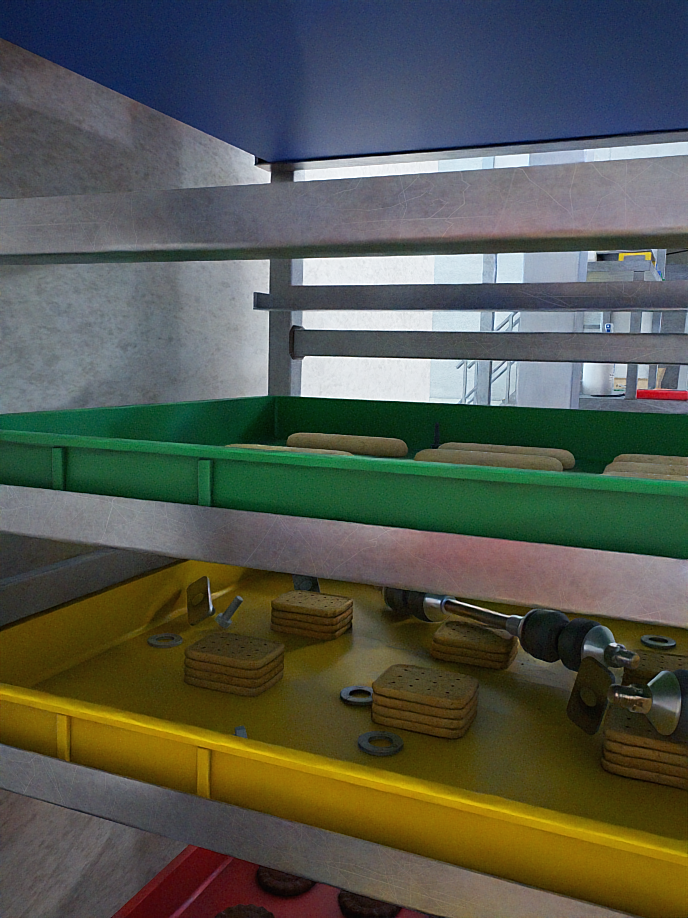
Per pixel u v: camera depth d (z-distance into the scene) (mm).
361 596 713
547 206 273
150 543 351
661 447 648
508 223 278
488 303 702
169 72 507
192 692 504
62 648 536
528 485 295
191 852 700
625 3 395
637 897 295
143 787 366
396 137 642
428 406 719
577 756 435
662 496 278
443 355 724
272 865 344
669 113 566
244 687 500
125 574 588
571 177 269
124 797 371
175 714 473
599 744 450
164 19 427
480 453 583
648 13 406
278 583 747
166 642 581
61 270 602
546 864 307
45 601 518
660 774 409
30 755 391
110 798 374
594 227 268
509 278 9494
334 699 499
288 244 312
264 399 757
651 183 260
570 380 1934
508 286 694
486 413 699
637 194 262
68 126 599
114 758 383
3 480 392
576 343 679
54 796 387
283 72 501
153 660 555
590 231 269
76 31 446
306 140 658
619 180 264
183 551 344
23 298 571
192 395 766
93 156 624
